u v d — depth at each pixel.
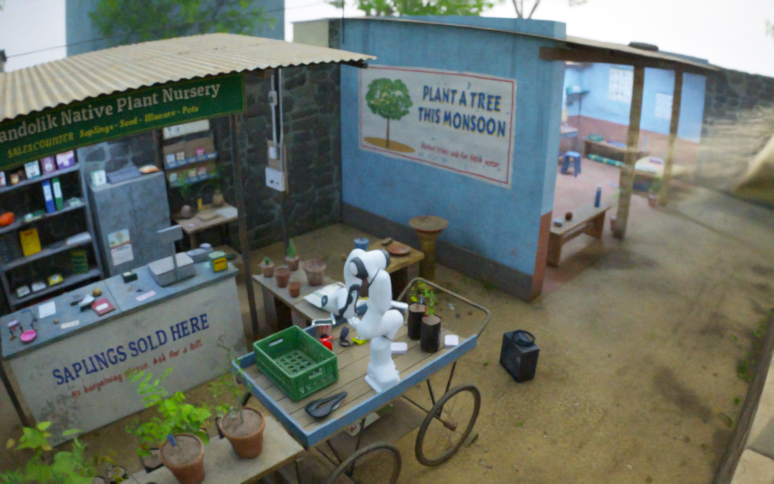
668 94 9.202
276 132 4.205
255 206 5.872
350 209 6.713
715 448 2.982
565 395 3.695
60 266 4.279
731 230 7.062
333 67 6.042
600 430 3.312
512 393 3.744
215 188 5.408
